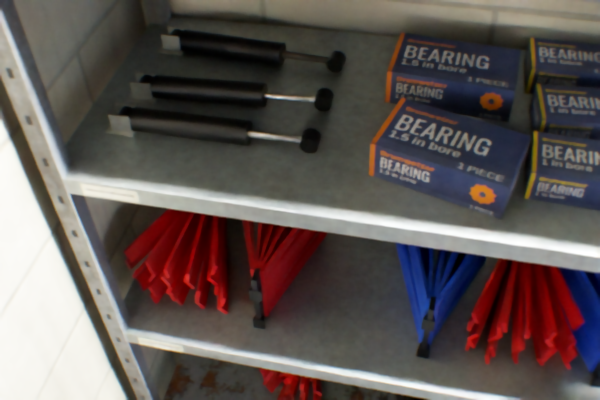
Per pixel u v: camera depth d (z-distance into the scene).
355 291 1.306
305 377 1.546
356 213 0.901
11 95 0.869
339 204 0.913
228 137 0.983
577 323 1.093
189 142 1.013
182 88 1.055
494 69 1.010
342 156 0.978
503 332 1.229
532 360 1.187
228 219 1.448
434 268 1.337
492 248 0.869
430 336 1.193
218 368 1.666
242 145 1.003
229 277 1.341
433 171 0.884
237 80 1.115
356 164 0.966
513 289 1.257
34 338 1.072
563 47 1.061
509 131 0.911
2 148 0.923
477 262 1.279
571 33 1.118
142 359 1.369
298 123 1.033
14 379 1.030
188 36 1.149
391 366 1.191
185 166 0.977
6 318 0.988
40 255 1.057
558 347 1.174
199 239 1.253
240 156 0.987
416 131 0.918
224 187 0.944
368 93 1.078
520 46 1.158
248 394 1.614
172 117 0.997
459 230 0.873
